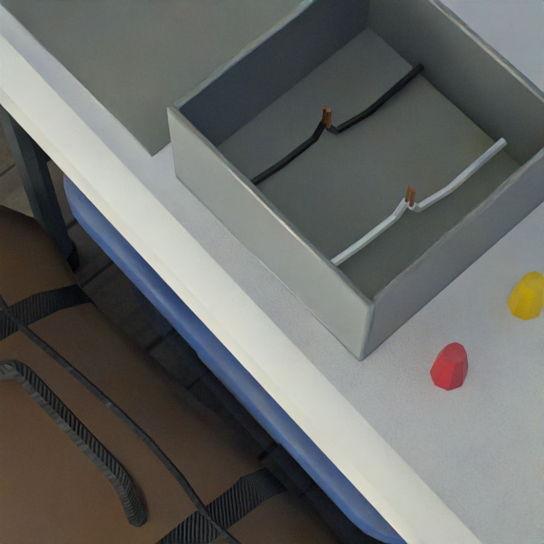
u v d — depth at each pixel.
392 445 0.530
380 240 0.558
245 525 1.051
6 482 1.038
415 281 0.511
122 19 0.597
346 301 0.506
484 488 0.524
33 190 1.195
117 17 0.597
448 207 0.564
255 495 1.069
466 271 0.557
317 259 0.500
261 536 1.048
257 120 0.578
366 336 0.518
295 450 1.038
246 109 0.566
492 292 0.554
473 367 0.542
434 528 0.526
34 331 1.107
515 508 0.522
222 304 0.559
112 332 1.148
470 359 0.543
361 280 0.552
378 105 0.574
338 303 0.514
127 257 1.093
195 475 1.058
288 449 1.054
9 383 1.071
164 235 0.568
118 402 1.077
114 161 0.576
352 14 0.573
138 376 1.106
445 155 0.572
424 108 0.580
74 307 1.148
